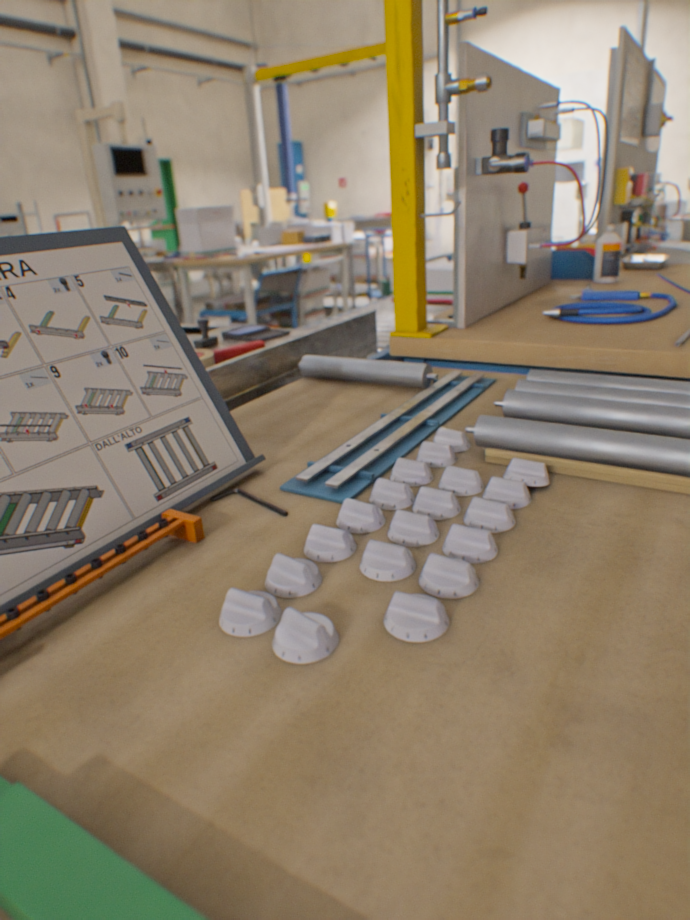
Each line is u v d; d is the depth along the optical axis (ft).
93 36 27.224
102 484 1.934
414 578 1.684
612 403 2.470
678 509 1.936
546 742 1.150
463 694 1.278
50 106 27.597
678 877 0.902
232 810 1.062
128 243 2.354
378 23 33.732
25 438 1.805
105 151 12.347
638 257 6.654
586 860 0.938
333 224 21.608
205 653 1.452
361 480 2.263
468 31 31.535
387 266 25.433
